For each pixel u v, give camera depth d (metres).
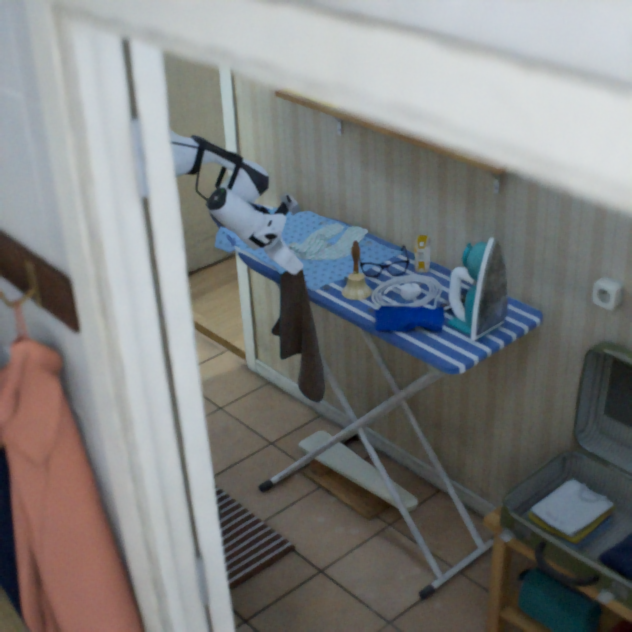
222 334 4.370
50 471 1.545
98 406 1.462
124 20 1.016
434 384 3.295
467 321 2.644
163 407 1.466
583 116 0.642
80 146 1.220
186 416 1.501
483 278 2.552
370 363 3.516
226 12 0.883
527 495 2.703
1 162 1.436
